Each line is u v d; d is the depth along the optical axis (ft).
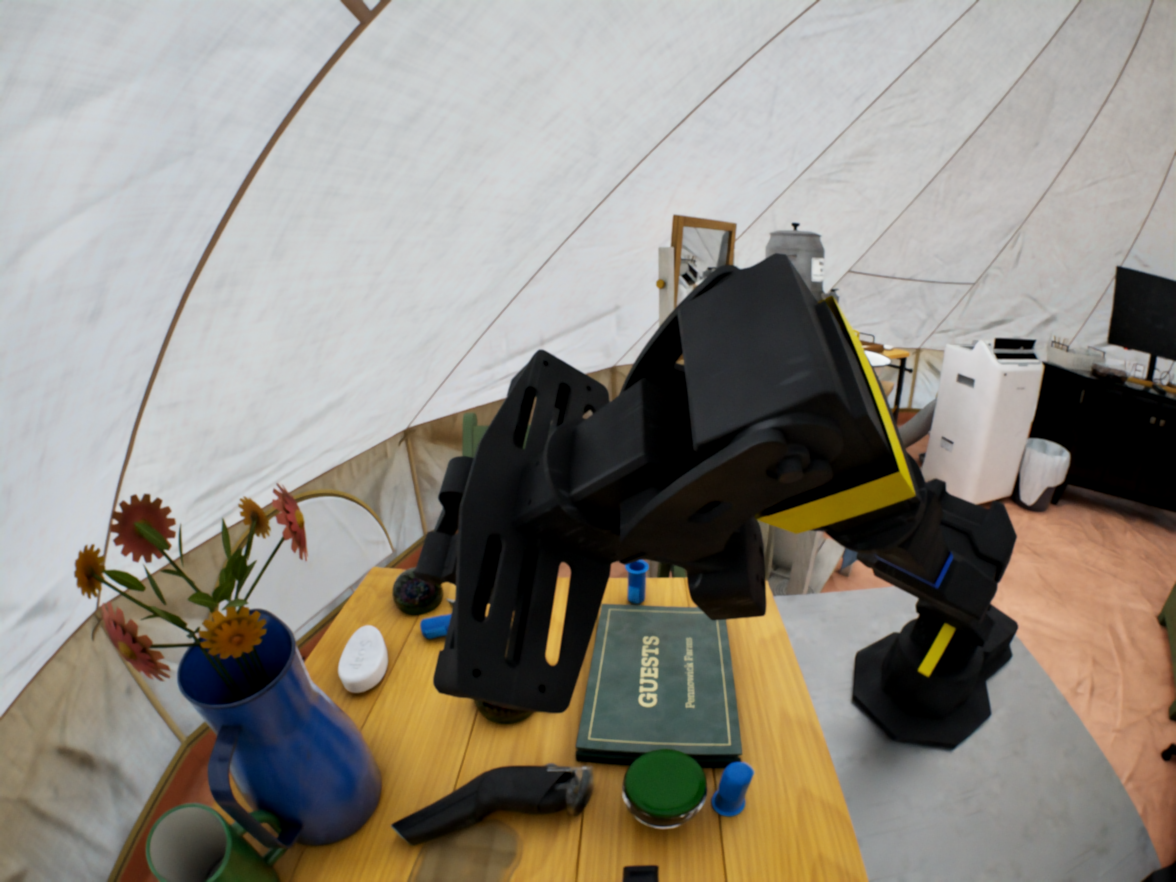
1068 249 5.515
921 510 0.510
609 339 6.501
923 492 0.516
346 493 4.749
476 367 5.046
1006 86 3.447
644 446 0.417
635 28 1.531
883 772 1.373
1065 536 5.384
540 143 1.960
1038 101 3.485
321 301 1.849
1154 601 3.543
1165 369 5.916
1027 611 4.218
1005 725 1.388
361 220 1.598
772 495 0.365
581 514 0.488
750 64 2.579
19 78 0.228
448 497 0.696
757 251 5.904
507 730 1.439
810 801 1.098
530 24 1.222
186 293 1.207
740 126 3.215
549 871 0.969
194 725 2.888
